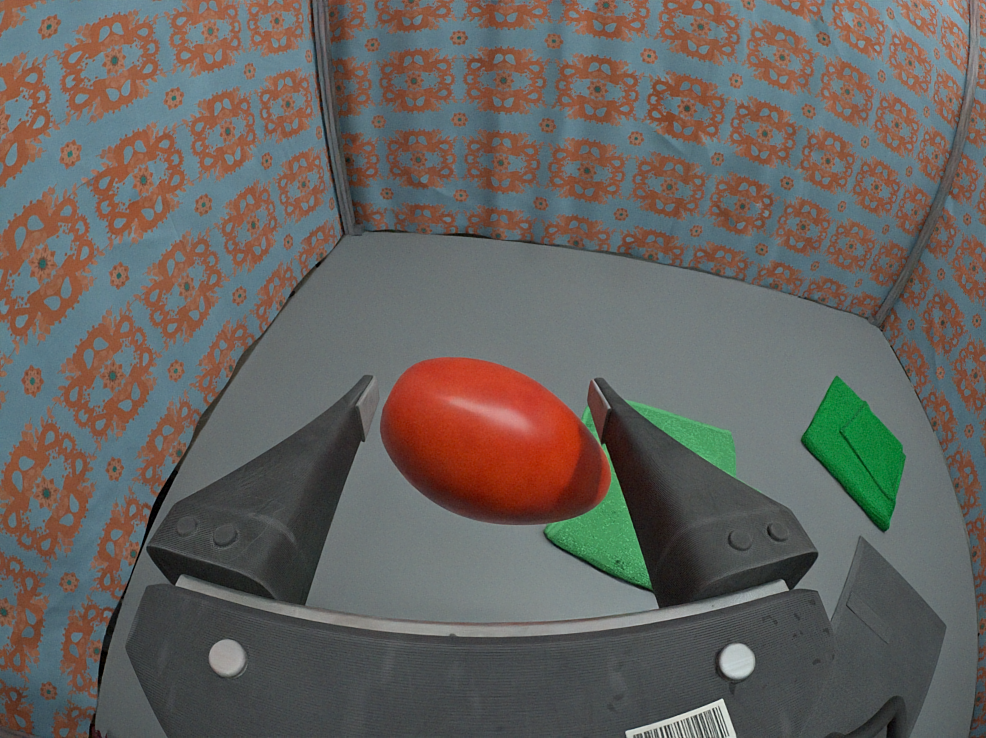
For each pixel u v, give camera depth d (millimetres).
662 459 77
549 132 576
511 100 539
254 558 50
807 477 397
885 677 186
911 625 217
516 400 102
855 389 502
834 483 387
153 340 346
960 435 348
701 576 51
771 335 585
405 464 104
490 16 435
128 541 291
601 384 113
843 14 236
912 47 189
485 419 98
